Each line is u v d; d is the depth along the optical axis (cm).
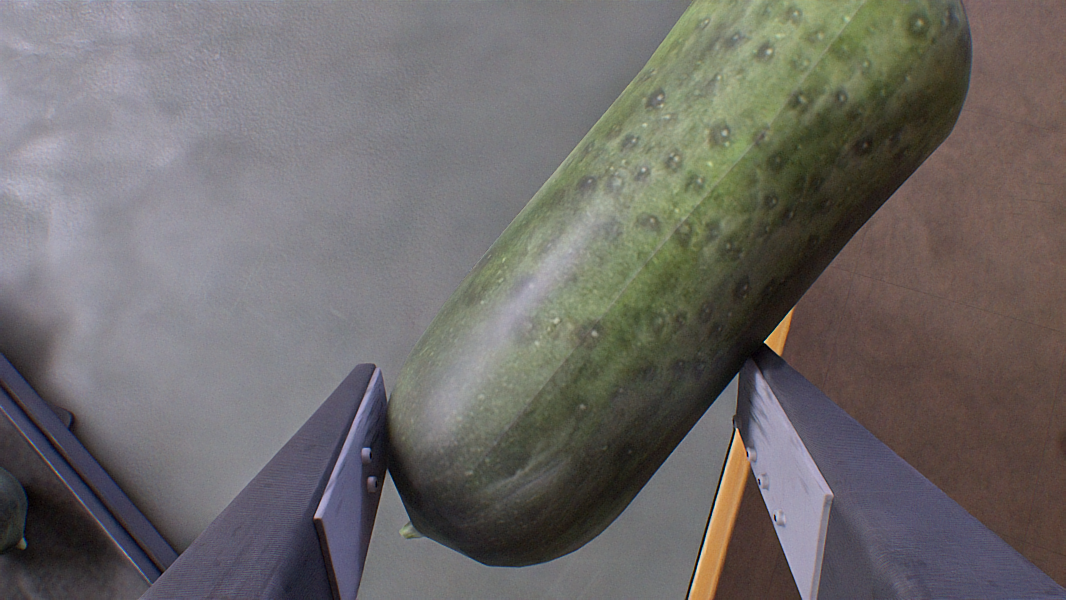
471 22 39.7
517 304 12.8
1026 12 119.3
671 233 12.3
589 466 12.6
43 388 38.0
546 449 12.3
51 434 35.6
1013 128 115.8
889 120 12.7
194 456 36.5
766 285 13.0
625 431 12.7
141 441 36.9
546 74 38.7
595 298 12.4
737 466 33.7
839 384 110.6
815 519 10.8
